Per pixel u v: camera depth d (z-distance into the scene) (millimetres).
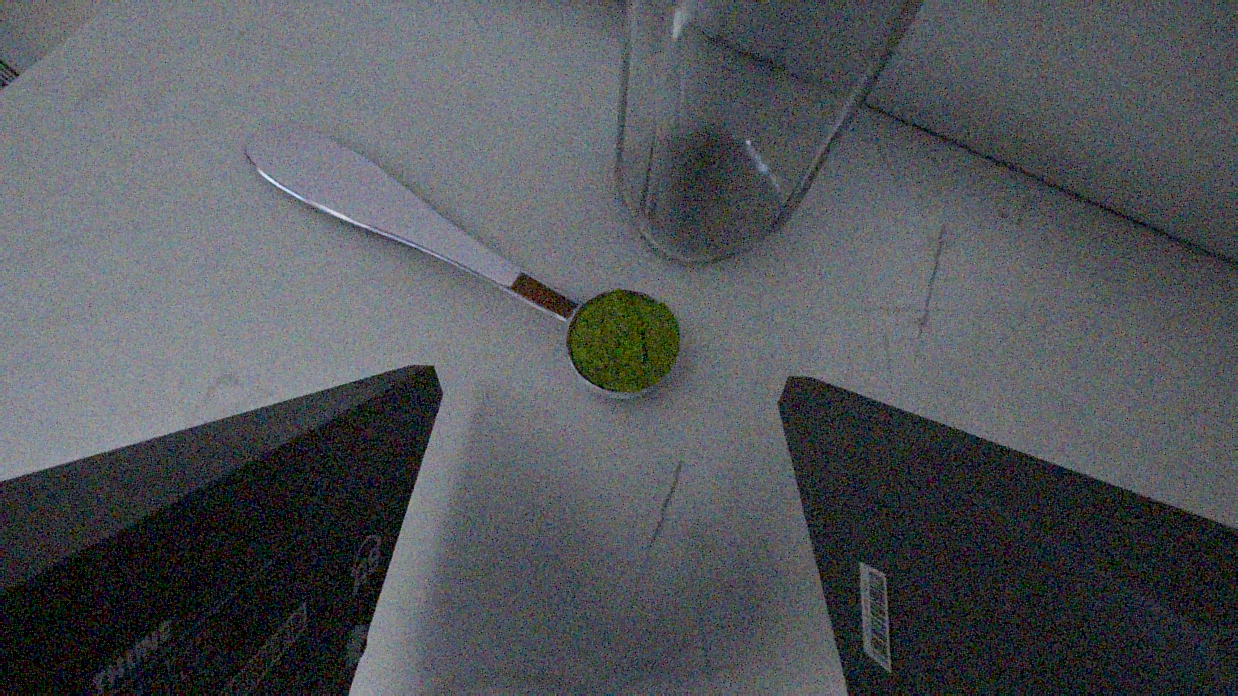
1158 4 135
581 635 131
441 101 186
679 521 142
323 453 77
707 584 137
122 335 150
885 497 80
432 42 195
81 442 139
